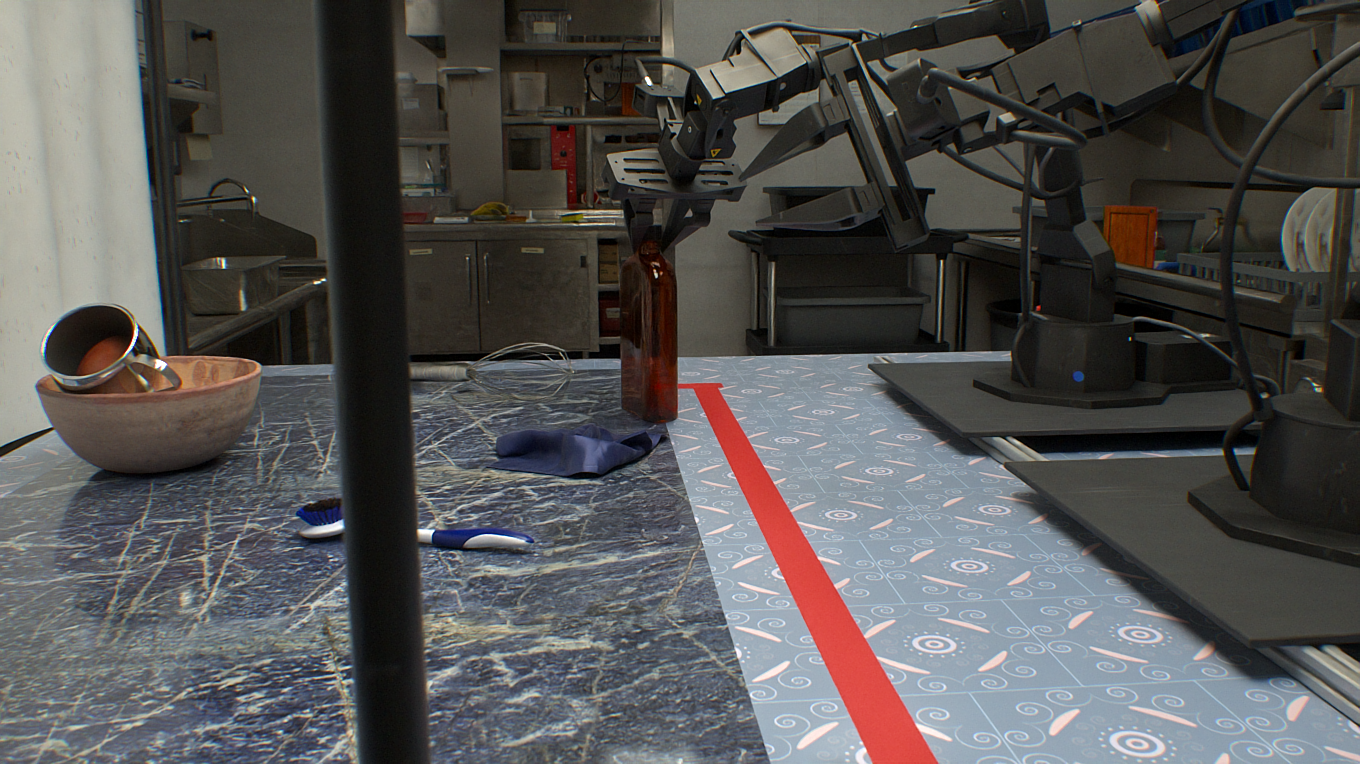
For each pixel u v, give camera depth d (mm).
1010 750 559
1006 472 1058
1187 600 687
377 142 261
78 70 1350
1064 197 1238
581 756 553
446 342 6332
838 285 4306
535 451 1103
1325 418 781
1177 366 1287
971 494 989
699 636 694
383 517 275
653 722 587
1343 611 657
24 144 1204
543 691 622
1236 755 550
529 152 8871
